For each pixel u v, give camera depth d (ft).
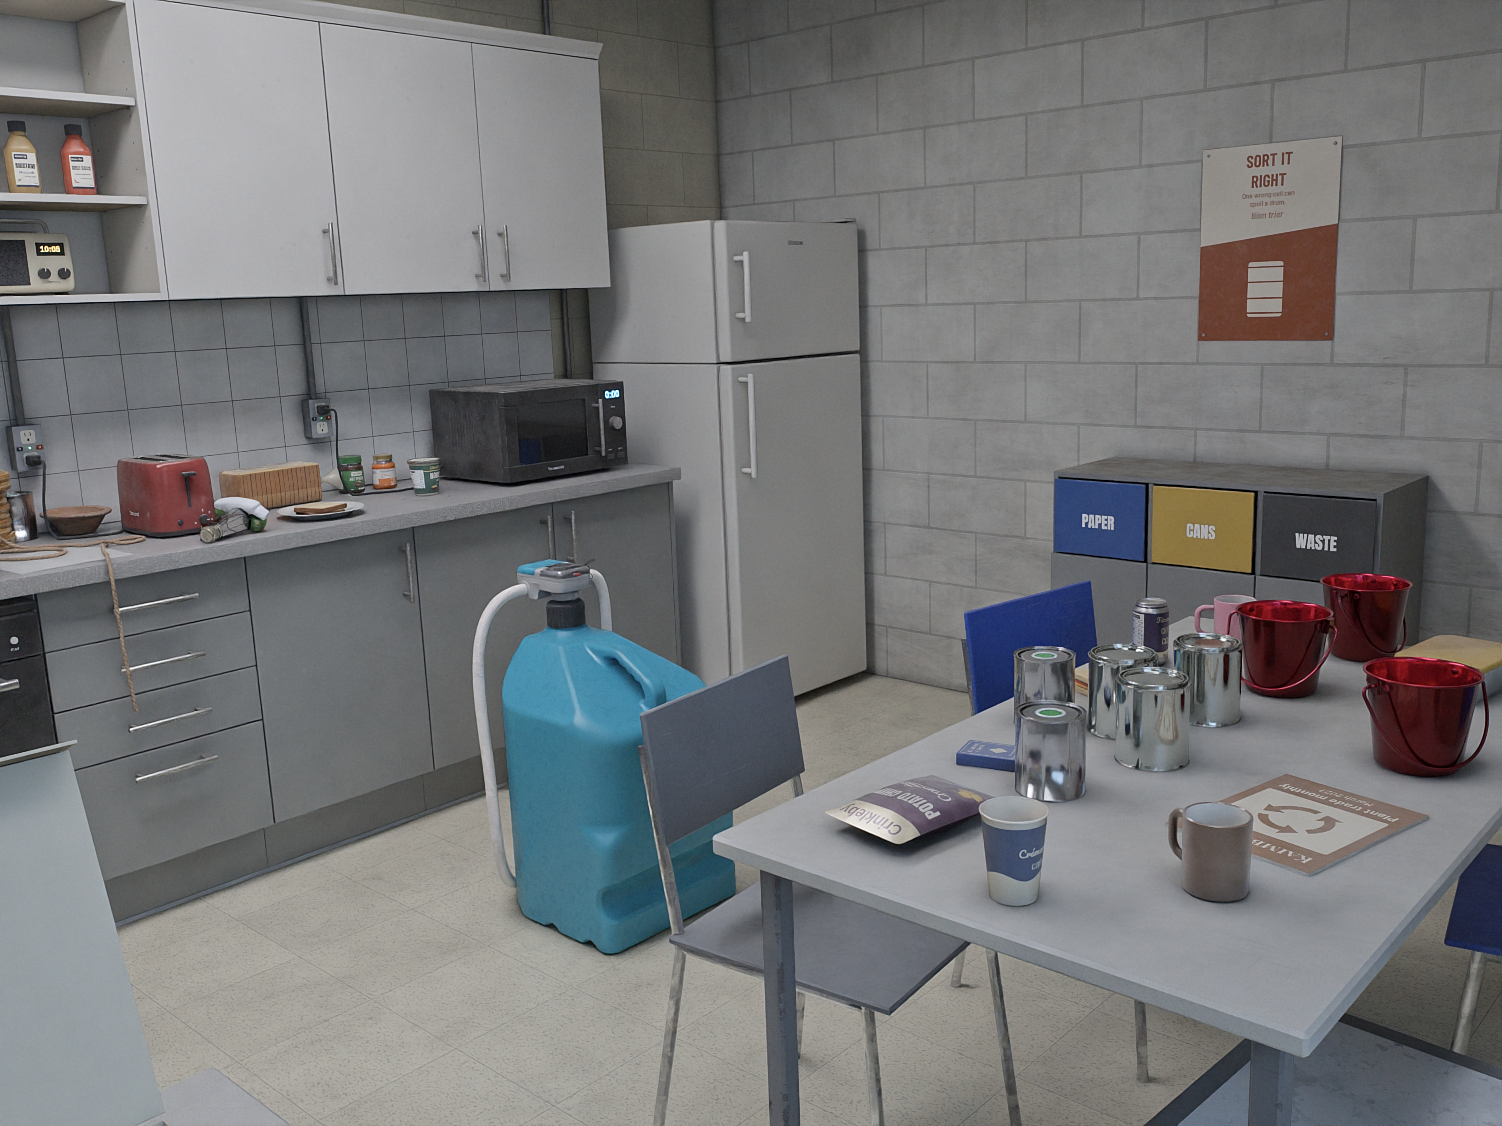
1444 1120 5.247
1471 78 11.338
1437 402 11.944
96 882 3.684
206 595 10.723
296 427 13.195
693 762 7.150
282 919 10.691
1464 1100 5.369
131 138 10.899
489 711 12.962
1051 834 5.813
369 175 12.315
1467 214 11.531
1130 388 13.897
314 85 11.824
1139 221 13.525
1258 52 12.469
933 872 5.479
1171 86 13.073
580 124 14.078
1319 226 12.357
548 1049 8.689
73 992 3.577
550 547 13.141
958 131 14.750
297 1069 8.567
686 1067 8.427
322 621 11.518
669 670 10.554
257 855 11.525
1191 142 13.034
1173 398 13.600
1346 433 12.516
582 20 15.316
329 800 11.752
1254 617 7.494
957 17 14.521
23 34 10.942
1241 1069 5.635
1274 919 4.971
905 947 6.790
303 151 11.812
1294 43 12.243
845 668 16.292
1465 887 7.218
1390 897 5.111
